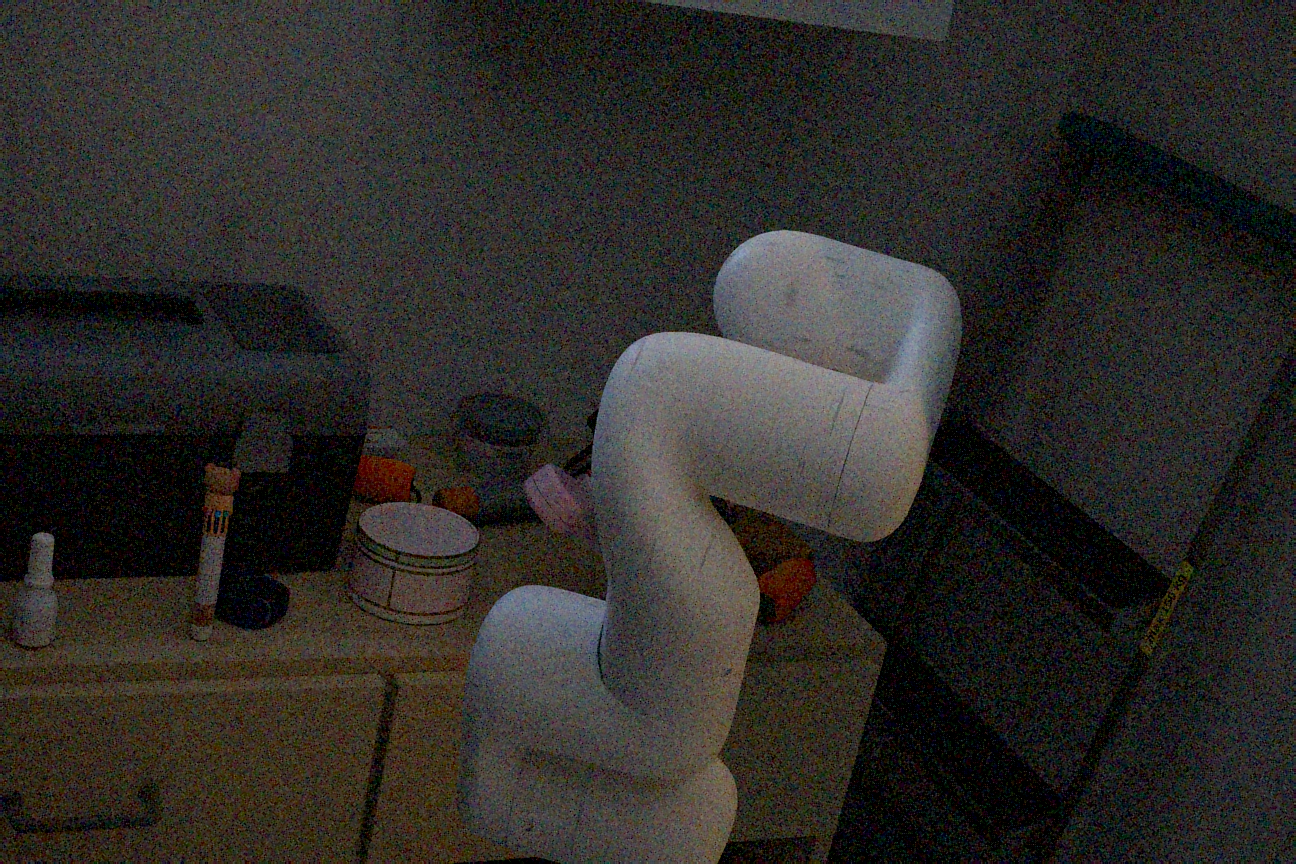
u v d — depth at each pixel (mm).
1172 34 1919
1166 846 1900
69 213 1694
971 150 2039
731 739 1653
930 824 2256
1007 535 1874
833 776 1719
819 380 1047
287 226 1777
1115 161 1898
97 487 1485
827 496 1034
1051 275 2080
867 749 2339
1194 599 1733
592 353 1960
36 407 1436
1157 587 1766
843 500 1032
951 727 1944
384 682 1513
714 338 1067
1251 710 1802
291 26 1702
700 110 1894
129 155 1693
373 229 1811
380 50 1743
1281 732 1768
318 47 1719
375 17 1728
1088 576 1783
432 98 1781
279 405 1523
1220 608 1841
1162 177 1836
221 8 1672
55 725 1395
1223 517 1706
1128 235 1970
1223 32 1855
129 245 1726
